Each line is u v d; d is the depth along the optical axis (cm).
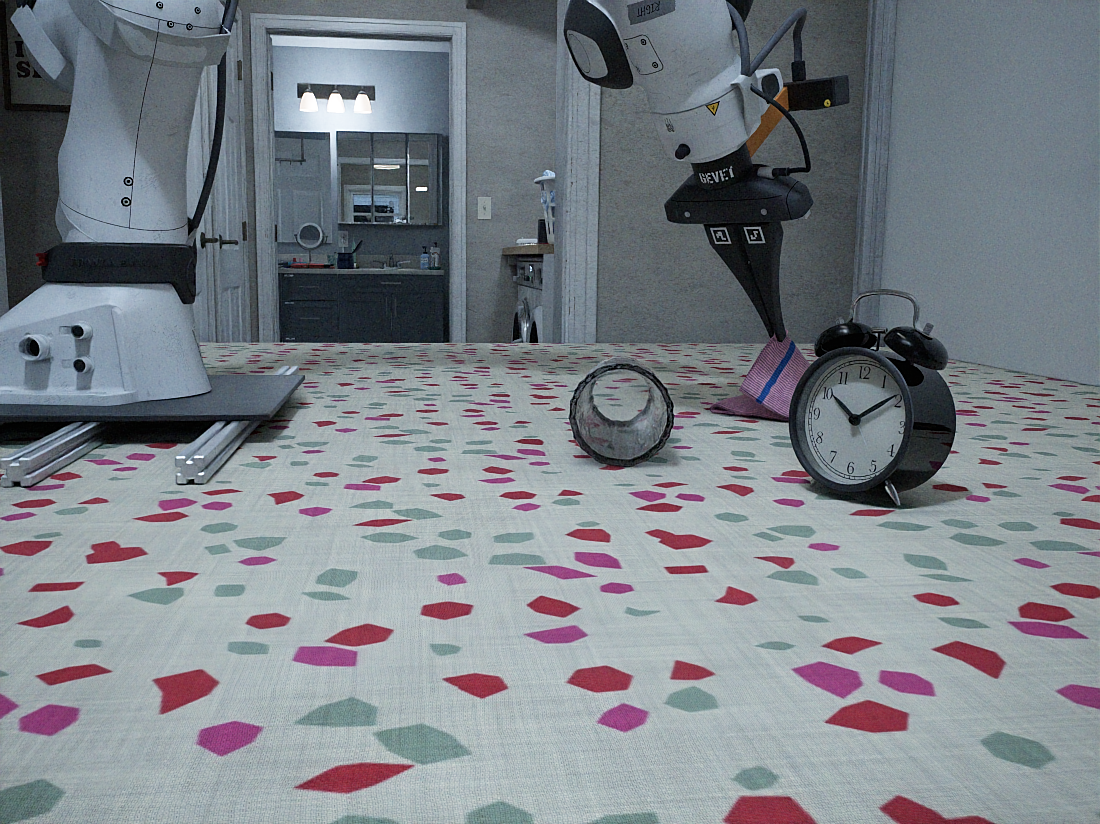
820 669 40.2
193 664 39.9
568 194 204.7
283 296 712.7
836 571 53.0
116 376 91.9
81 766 31.9
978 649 42.5
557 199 213.4
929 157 179.9
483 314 538.3
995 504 68.3
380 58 750.5
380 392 121.3
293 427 95.7
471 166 526.4
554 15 521.1
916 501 68.9
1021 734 34.8
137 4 83.5
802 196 90.1
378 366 150.3
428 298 726.3
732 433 95.3
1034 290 149.8
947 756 33.2
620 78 89.4
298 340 718.4
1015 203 154.4
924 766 32.5
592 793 30.6
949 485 74.0
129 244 91.8
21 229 304.6
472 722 35.2
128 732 34.2
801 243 213.7
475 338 539.6
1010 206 155.7
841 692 38.1
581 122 203.0
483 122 524.1
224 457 78.4
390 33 511.7
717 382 135.6
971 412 110.9
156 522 61.1
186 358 96.4
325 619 45.1
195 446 74.4
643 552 56.0
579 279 207.4
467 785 31.0
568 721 35.4
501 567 53.0
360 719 35.4
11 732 34.1
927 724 35.5
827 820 29.3
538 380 135.3
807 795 30.7
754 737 34.4
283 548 56.0
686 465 80.1
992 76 160.2
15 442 86.3
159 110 90.1
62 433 79.6
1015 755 33.3
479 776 31.6
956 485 74.1
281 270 708.5
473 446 87.1
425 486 71.6
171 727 34.6
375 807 29.7
